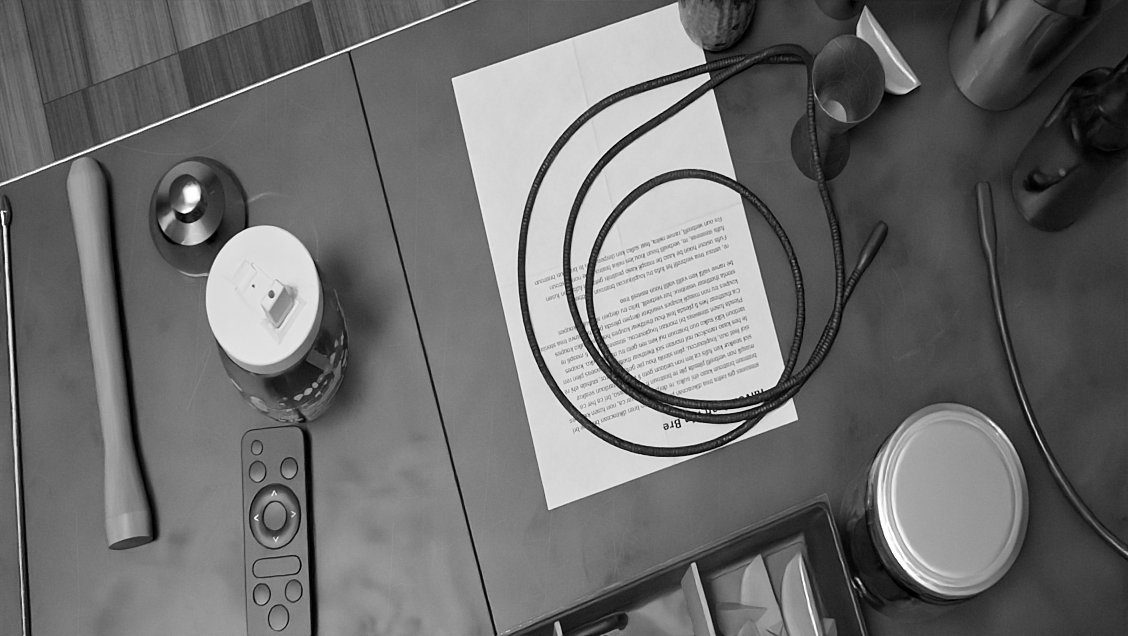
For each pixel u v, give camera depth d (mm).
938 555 863
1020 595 989
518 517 993
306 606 963
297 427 984
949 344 1019
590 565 988
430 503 994
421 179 1035
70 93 2013
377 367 1010
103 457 996
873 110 947
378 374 1009
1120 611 988
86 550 985
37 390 1003
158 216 995
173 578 982
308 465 997
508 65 1050
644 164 1038
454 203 1032
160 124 1039
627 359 1013
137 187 1030
